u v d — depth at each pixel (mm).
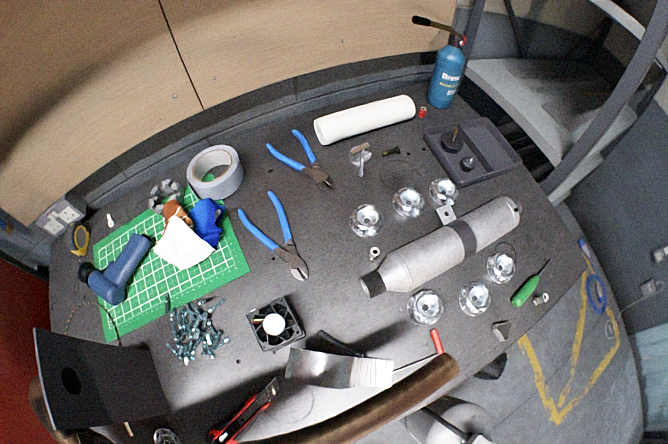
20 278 355
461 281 425
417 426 624
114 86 311
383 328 399
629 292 985
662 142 532
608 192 1061
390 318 405
